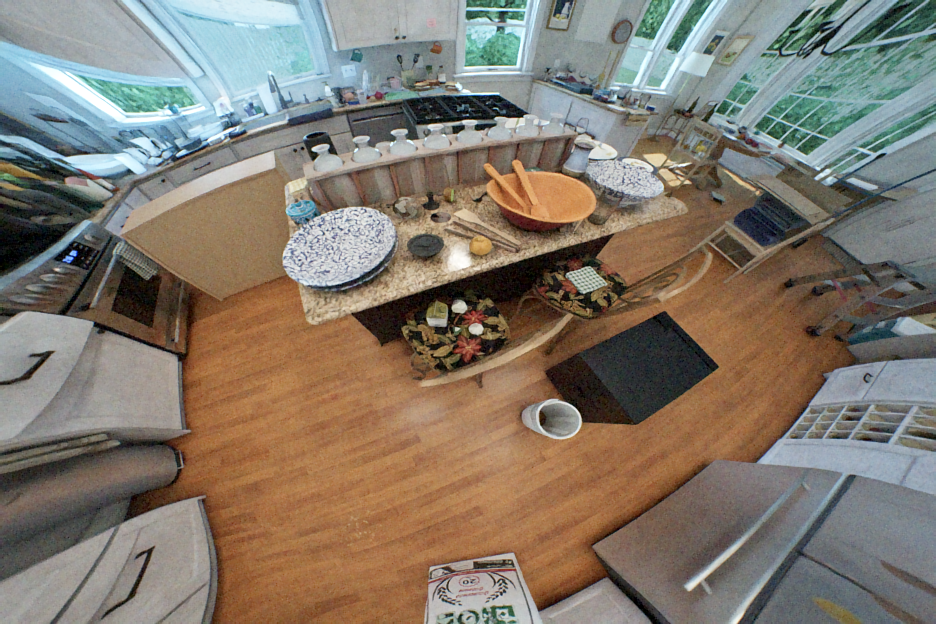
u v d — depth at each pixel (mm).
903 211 1944
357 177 769
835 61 4502
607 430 1340
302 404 1345
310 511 1063
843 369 1372
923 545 456
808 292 1991
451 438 1297
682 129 3299
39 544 786
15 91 1095
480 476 1205
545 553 1018
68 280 750
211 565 835
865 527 494
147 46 959
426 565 972
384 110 1712
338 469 1184
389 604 849
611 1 1635
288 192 962
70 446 664
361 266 723
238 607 784
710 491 953
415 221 870
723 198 2663
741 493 824
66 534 815
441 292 1271
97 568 607
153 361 1124
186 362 1416
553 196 887
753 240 1635
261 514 1021
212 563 841
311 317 662
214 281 1521
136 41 949
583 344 1615
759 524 587
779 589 456
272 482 1117
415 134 1466
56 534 805
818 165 2463
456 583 799
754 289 1951
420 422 1333
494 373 1494
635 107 1927
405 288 724
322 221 767
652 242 2175
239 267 1541
